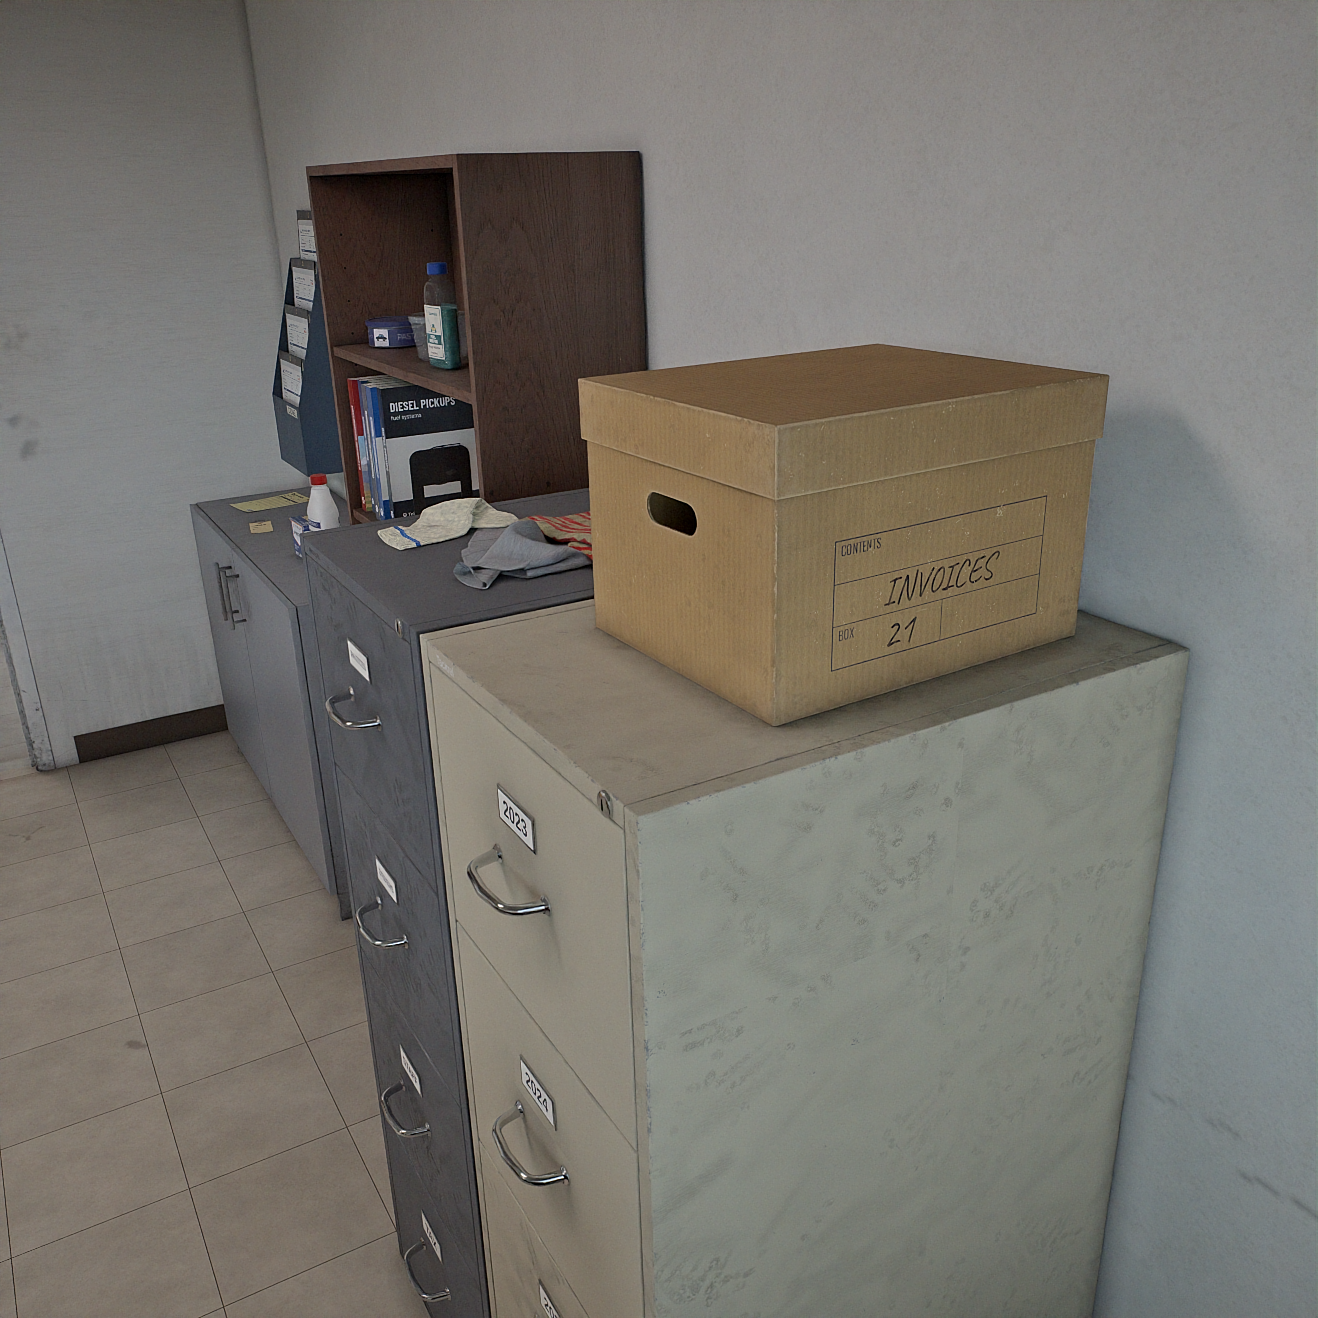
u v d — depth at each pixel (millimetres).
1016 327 1296
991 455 1071
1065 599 1195
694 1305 1108
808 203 1550
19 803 3783
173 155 3630
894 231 1426
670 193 1823
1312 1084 1172
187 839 3545
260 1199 2273
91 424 3743
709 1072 1021
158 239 3679
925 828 1065
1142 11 1092
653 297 1929
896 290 1444
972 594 1121
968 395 1041
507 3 2151
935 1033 1165
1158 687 1174
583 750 1004
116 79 3497
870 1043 1119
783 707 1035
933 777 1049
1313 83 975
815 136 1512
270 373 3964
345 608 1524
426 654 1267
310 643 2854
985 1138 1266
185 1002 2831
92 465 3780
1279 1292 1260
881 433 995
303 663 2863
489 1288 1616
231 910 3189
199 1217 2236
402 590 1415
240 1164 2356
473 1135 1519
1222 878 1213
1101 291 1193
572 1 1955
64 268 3577
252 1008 2804
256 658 3303
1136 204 1138
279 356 3669
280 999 2833
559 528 1579
